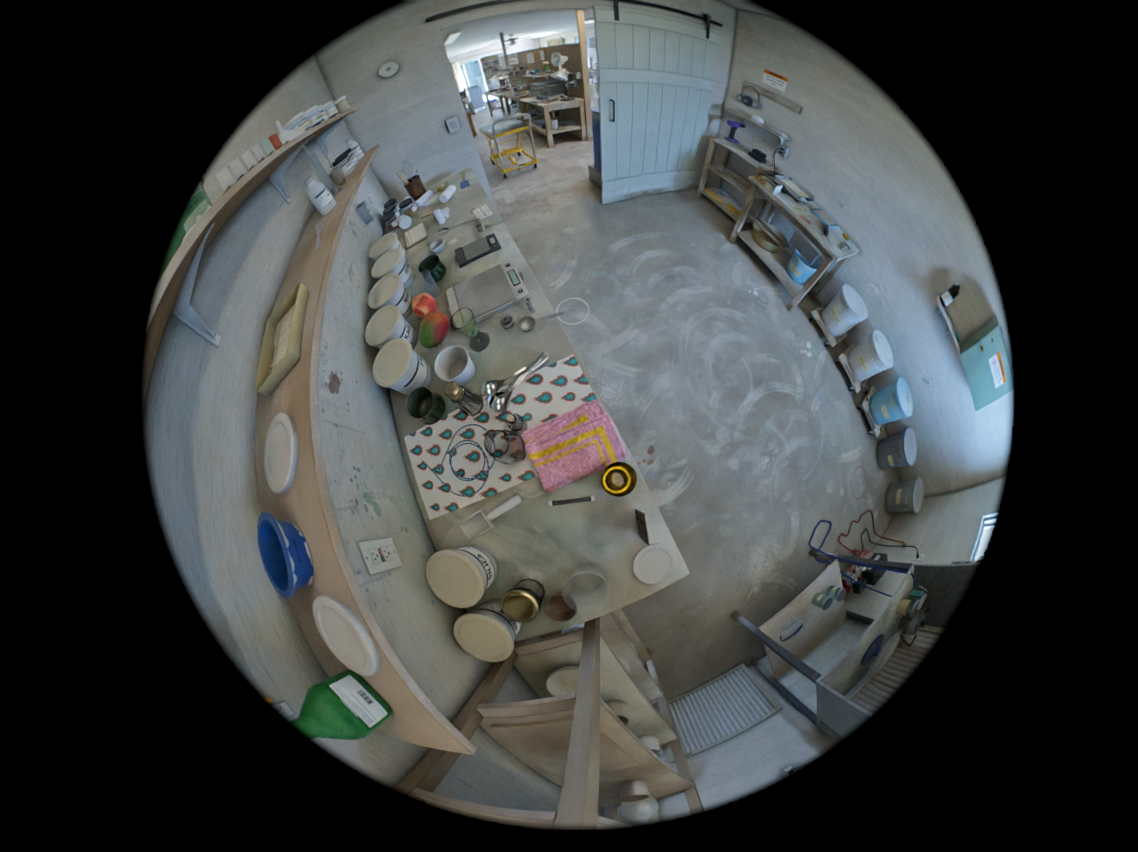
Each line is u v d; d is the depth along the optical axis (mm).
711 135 1640
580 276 1960
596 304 1874
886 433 1390
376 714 83
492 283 842
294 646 101
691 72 901
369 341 689
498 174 2615
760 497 1416
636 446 1576
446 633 451
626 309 1848
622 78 978
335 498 390
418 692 136
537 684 531
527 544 634
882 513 1187
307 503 197
